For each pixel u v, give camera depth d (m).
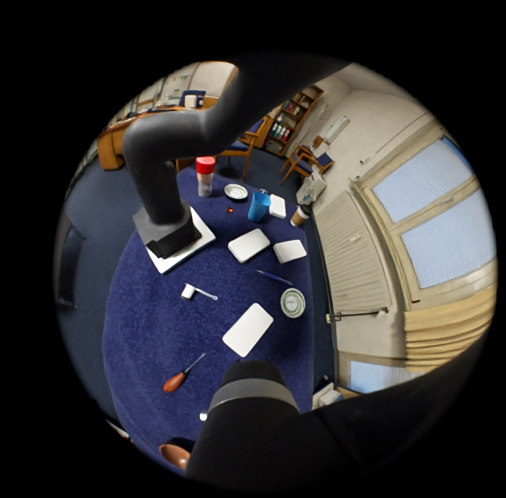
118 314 0.147
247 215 0.424
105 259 0.439
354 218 1.049
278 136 1.814
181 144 0.085
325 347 1.155
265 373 0.098
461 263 0.268
